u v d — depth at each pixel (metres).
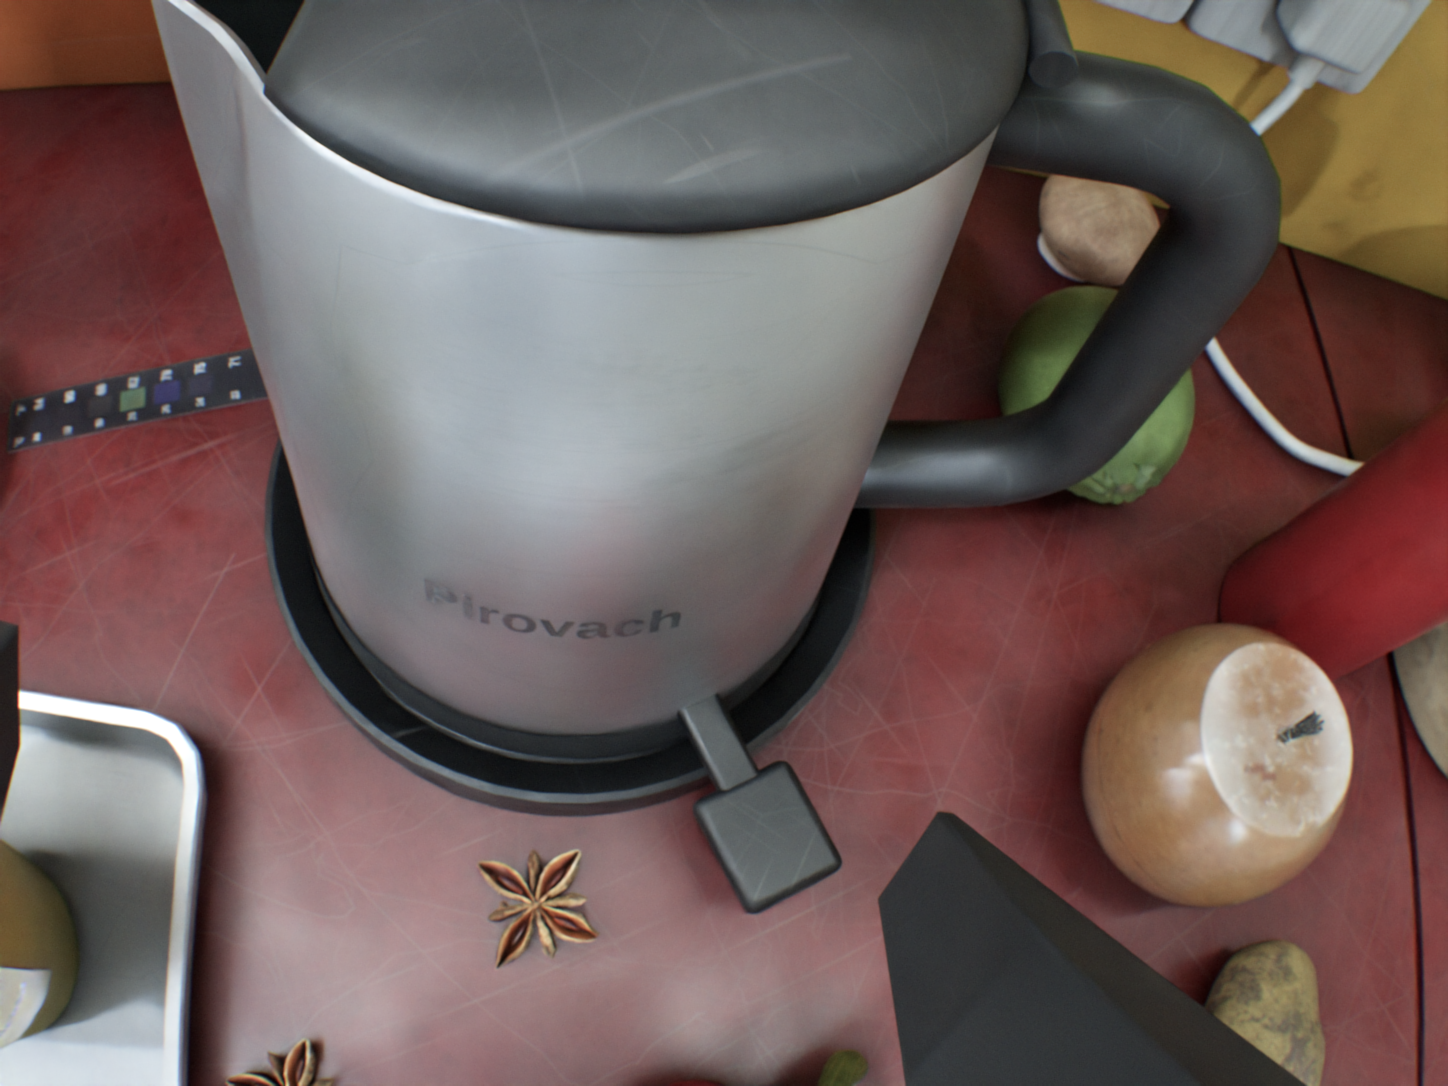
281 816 0.254
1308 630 0.289
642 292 0.116
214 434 0.293
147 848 0.239
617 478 0.149
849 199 0.111
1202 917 0.286
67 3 0.300
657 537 0.166
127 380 0.295
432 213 0.107
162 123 0.339
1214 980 0.279
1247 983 0.254
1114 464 0.297
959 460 0.253
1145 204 0.355
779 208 0.108
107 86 0.343
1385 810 0.313
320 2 0.108
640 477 0.149
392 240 0.113
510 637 0.196
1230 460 0.360
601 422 0.137
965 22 0.123
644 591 0.182
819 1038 0.256
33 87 0.336
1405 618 0.258
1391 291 0.427
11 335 0.293
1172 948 0.281
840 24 0.115
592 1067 0.243
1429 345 0.418
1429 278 0.423
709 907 0.266
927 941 0.075
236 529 0.283
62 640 0.259
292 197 0.118
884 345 0.151
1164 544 0.338
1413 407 0.397
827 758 0.288
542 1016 0.246
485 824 0.264
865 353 0.148
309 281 0.130
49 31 0.310
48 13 0.302
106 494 0.279
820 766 0.287
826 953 0.266
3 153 0.322
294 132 0.108
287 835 0.252
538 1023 0.245
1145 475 0.300
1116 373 0.209
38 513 0.272
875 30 0.116
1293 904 0.293
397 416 0.144
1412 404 0.397
